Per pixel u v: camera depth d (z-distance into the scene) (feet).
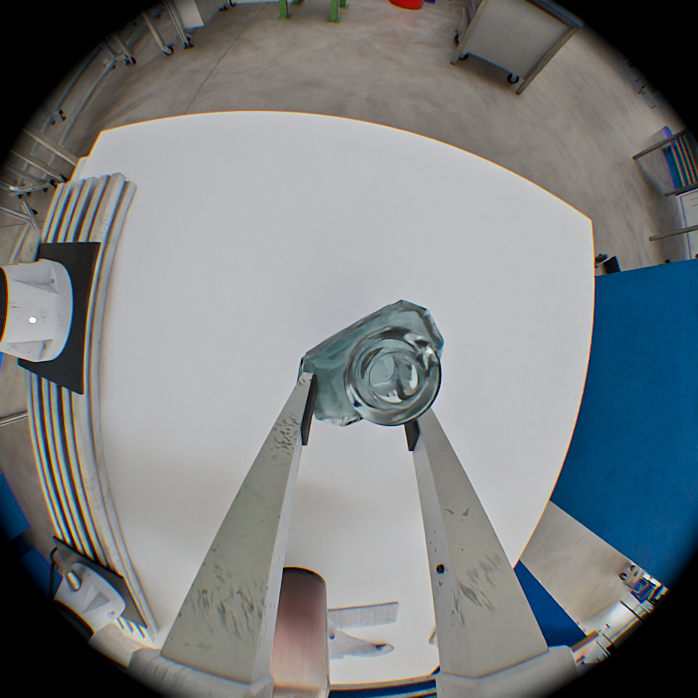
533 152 3.774
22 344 0.442
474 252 0.917
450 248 0.906
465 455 0.958
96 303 0.719
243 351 0.851
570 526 4.463
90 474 0.683
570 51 3.865
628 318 1.640
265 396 0.867
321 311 0.871
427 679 1.482
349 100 3.357
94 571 0.650
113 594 0.638
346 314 0.880
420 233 0.891
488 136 3.652
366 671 1.036
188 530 0.855
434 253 0.900
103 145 0.695
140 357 0.805
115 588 0.669
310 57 3.189
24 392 2.864
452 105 3.546
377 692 1.353
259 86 3.152
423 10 3.286
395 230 0.882
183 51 2.792
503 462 0.984
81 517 0.679
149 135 0.734
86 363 0.713
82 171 0.690
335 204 0.855
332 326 0.878
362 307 0.884
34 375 0.610
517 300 0.947
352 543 0.933
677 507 0.755
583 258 0.987
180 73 2.879
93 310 0.717
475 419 0.953
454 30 3.418
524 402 0.977
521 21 1.868
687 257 4.752
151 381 0.815
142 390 0.812
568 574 4.756
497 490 0.992
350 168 0.851
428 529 0.210
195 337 0.829
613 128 4.124
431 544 0.194
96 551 0.672
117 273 0.771
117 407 0.799
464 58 3.373
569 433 1.028
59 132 2.496
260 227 0.832
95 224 0.625
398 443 0.924
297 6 2.964
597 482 1.603
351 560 0.939
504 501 1.003
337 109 3.351
